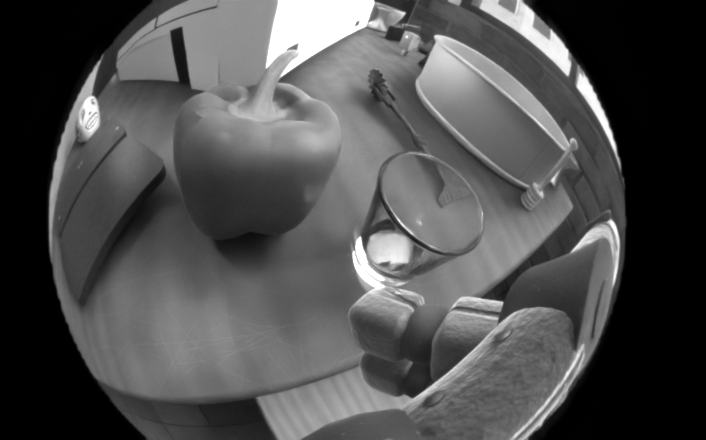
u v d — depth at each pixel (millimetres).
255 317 117
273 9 128
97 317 80
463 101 214
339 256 146
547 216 233
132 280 105
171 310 106
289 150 88
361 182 178
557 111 377
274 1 121
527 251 188
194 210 94
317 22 207
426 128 240
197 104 87
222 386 93
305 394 329
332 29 262
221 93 104
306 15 175
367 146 200
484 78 176
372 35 415
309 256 142
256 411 616
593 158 298
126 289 100
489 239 181
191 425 490
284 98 117
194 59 174
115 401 296
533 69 387
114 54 631
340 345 120
